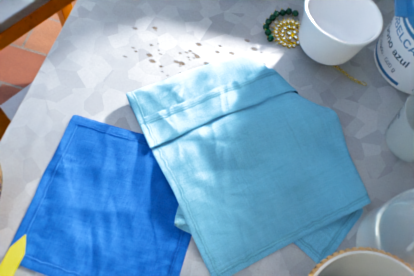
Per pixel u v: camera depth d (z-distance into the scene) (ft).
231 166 1.426
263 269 1.328
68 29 1.614
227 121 1.461
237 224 1.363
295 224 1.381
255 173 1.431
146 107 1.483
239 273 1.317
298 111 1.479
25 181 1.372
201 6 1.713
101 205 1.359
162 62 1.593
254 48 1.652
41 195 1.355
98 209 1.354
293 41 1.685
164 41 1.631
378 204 1.446
